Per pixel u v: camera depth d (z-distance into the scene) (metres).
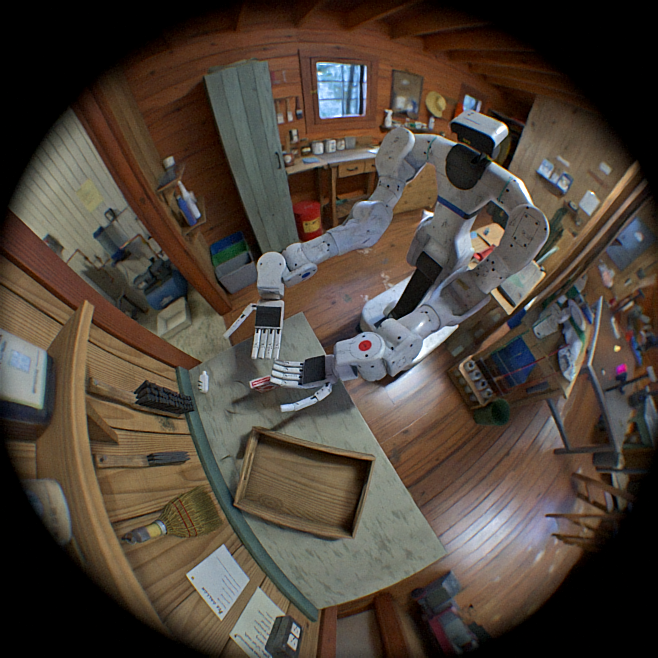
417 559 0.339
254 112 0.773
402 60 0.729
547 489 0.865
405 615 0.475
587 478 0.596
